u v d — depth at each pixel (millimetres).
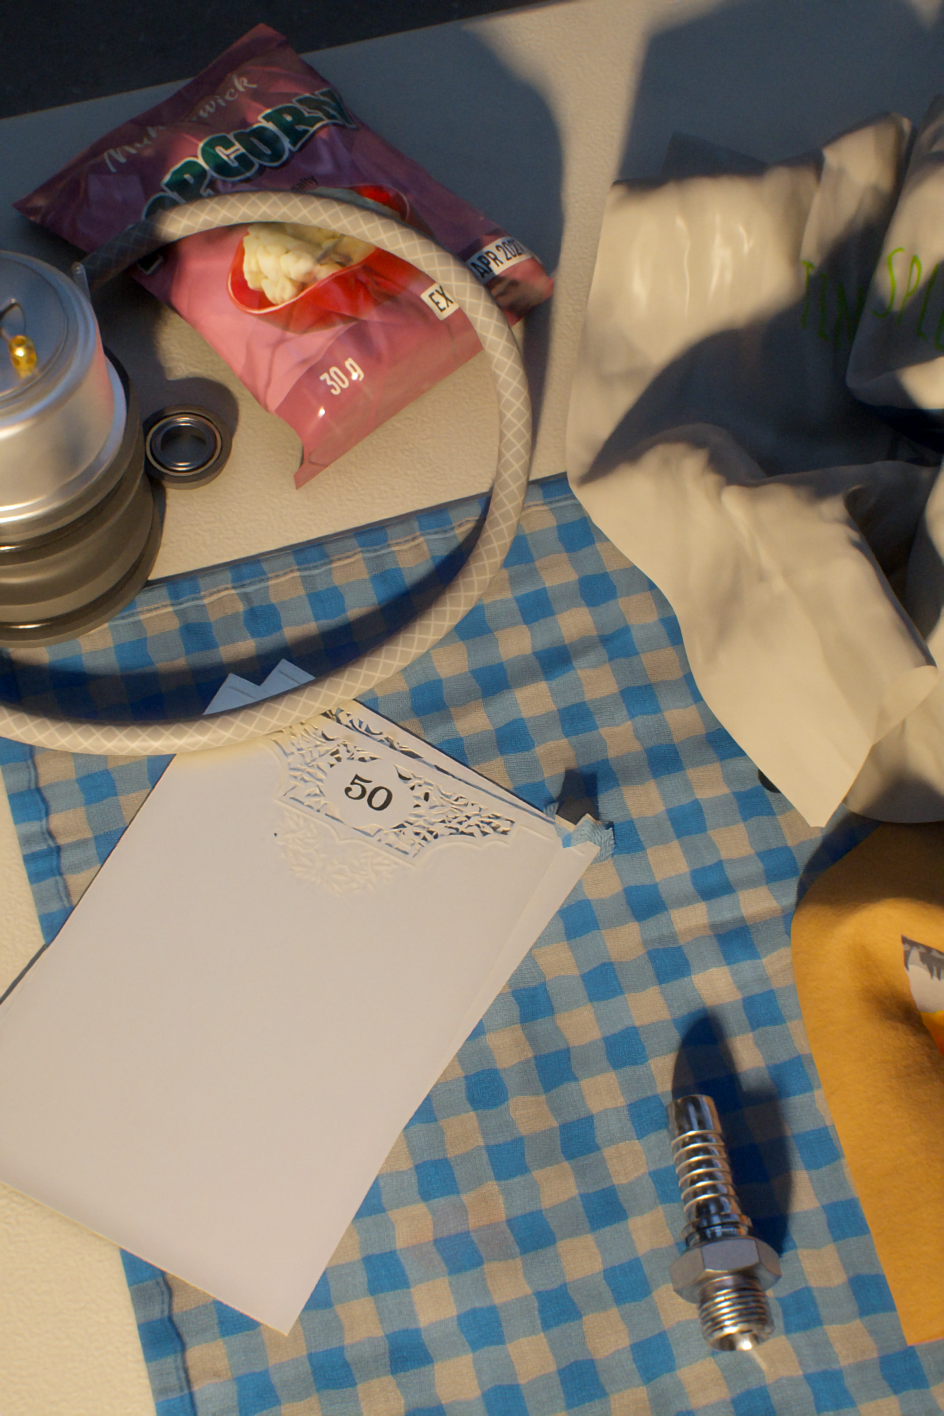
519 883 740
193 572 796
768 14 921
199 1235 685
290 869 741
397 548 800
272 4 1912
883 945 717
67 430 702
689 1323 676
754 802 756
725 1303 653
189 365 837
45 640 775
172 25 1899
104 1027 715
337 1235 686
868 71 907
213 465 808
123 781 757
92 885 738
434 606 777
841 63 909
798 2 924
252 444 821
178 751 754
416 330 795
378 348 790
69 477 720
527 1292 680
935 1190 681
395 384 807
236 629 784
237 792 754
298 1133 700
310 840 746
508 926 733
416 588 793
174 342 842
